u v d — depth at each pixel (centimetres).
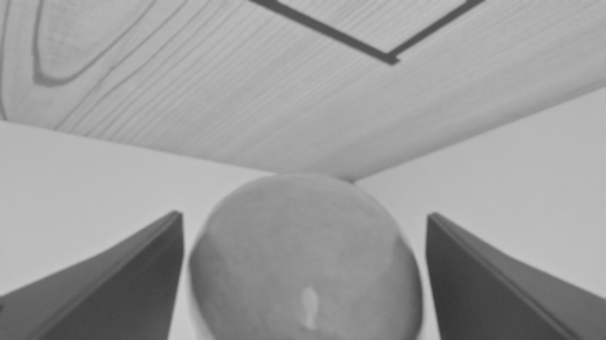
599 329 5.4
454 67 52.5
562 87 57.8
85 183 67.2
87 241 64.9
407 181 83.4
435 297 9.7
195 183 78.1
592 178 57.0
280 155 79.4
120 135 69.2
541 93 59.3
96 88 55.1
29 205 61.9
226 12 42.1
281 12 42.2
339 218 9.3
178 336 68.5
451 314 8.8
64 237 63.3
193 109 61.3
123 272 7.3
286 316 7.9
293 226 8.9
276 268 8.4
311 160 82.4
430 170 79.3
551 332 5.5
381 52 49.0
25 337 5.2
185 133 69.0
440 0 41.2
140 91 56.1
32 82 53.4
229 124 66.3
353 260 8.5
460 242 8.5
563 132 61.1
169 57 49.0
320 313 7.9
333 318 7.9
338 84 55.6
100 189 68.2
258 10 41.9
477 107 62.8
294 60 50.2
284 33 45.4
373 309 8.1
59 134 67.1
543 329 5.7
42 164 64.5
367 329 7.9
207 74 52.6
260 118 64.5
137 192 71.5
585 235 56.5
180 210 74.9
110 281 6.9
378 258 8.8
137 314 7.9
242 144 74.0
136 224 69.8
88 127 66.0
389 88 56.9
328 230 8.9
